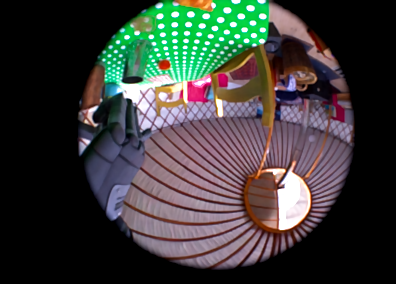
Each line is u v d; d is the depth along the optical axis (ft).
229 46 0.624
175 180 3.484
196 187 3.737
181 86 2.755
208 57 0.897
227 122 12.021
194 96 5.813
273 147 8.075
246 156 7.674
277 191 4.124
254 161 7.229
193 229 1.369
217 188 4.193
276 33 0.613
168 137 6.263
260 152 7.938
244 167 6.581
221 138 9.073
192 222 1.701
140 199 1.391
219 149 7.651
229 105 12.107
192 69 1.269
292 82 2.068
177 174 3.798
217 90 1.750
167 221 1.216
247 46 0.570
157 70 0.957
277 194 3.846
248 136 9.848
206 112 10.932
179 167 4.423
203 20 0.217
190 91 5.129
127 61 0.214
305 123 2.912
